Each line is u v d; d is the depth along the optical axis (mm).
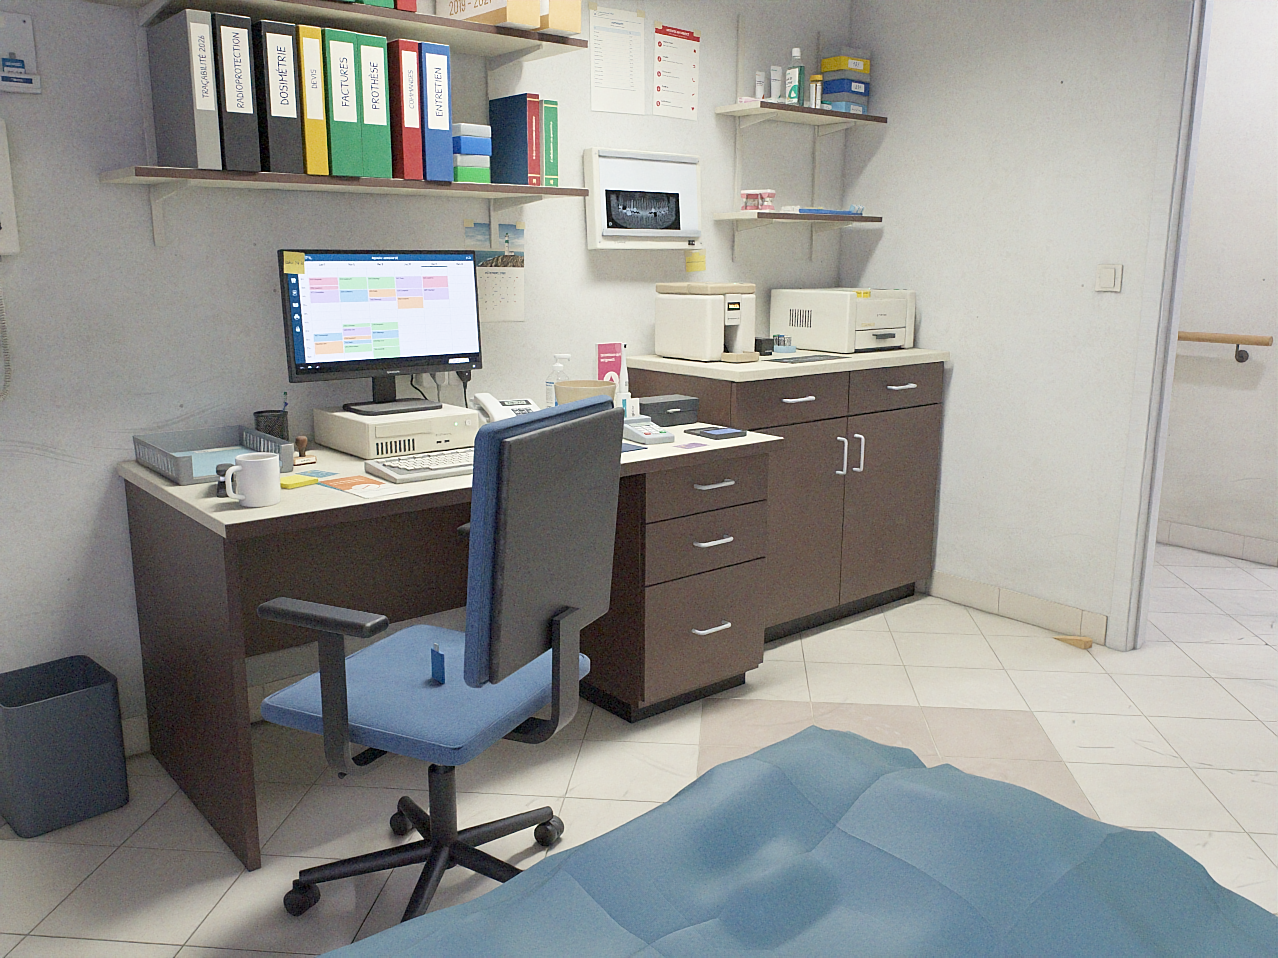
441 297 2774
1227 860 2211
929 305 3767
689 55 3423
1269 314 4199
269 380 2728
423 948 731
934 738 2763
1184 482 4536
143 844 2256
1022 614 3629
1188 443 4503
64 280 2394
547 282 3220
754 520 2929
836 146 3934
